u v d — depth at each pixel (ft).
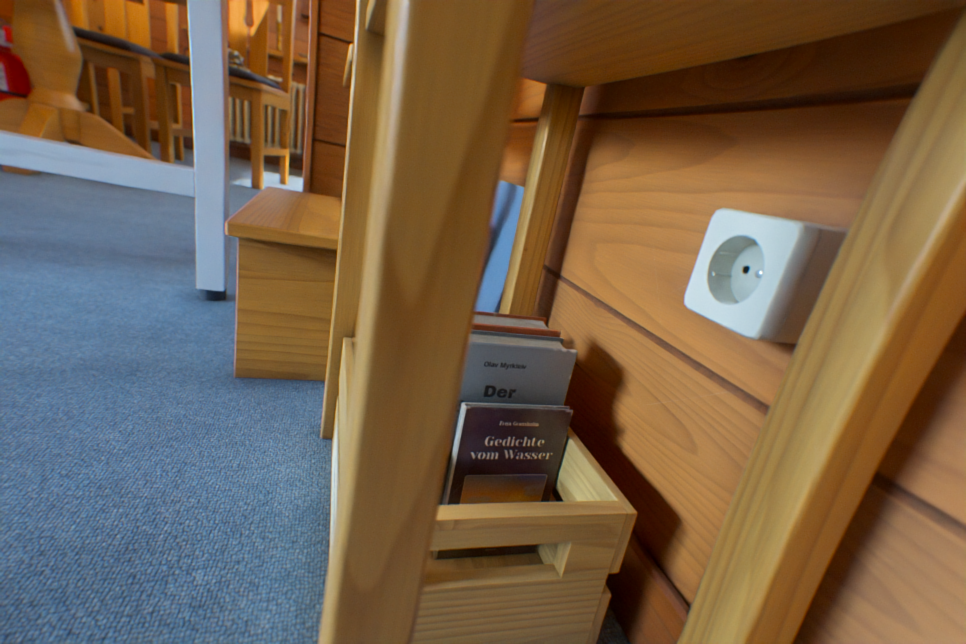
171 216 4.837
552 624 1.160
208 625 1.151
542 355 1.311
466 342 0.492
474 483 1.331
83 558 1.263
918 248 0.621
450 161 0.424
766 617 0.798
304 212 2.410
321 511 1.525
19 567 1.225
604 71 1.331
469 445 1.283
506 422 1.288
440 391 0.502
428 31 0.386
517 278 1.846
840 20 0.765
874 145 0.867
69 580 1.208
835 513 0.749
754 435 1.028
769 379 1.005
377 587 0.571
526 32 0.407
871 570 0.821
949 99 0.614
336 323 1.723
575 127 1.705
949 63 0.619
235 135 11.200
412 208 0.430
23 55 5.563
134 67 7.440
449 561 1.395
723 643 0.841
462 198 0.438
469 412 1.249
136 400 1.904
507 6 0.395
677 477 1.224
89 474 1.520
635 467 1.379
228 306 2.952
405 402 0.496
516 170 2.454
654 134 1.425
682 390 1.229
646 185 1.437
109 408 1.832
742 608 0.810
